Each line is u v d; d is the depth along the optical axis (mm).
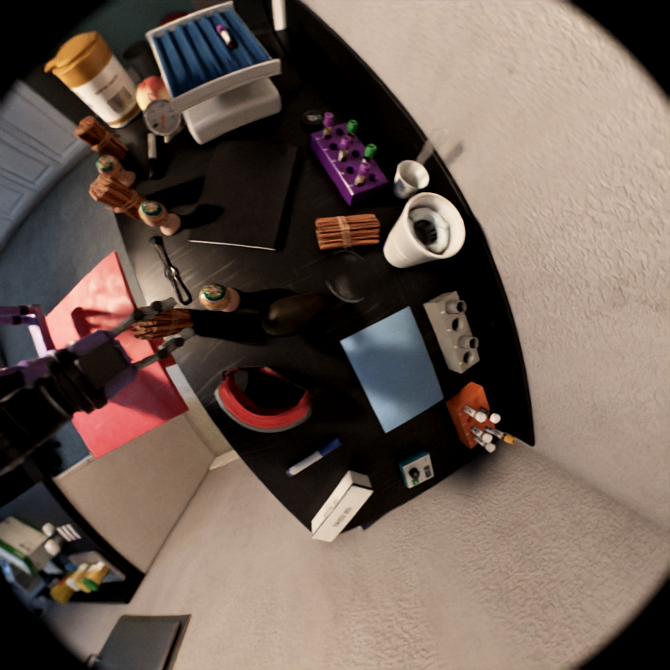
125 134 259
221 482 945
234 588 351
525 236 219
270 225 323
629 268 113
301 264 346
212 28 157
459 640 141
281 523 551
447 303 336
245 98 240
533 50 74
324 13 187
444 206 245
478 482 394
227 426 359
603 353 171
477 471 423
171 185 296
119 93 189
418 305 378
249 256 334
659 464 107
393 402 385
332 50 241
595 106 69
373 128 328
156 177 283
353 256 354
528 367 320
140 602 310
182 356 336
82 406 111
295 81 294
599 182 104
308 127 314
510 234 240
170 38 149
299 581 341
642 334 118
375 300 367
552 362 261
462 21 94
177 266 318
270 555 439
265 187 313
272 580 359
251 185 309
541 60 76
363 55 219
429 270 373
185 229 312
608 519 157
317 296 324
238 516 646
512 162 175
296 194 330
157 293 318
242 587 352
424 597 226
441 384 402
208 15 150
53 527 321
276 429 297
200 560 467
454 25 102
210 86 179
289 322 287
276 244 337
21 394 76
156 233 304
